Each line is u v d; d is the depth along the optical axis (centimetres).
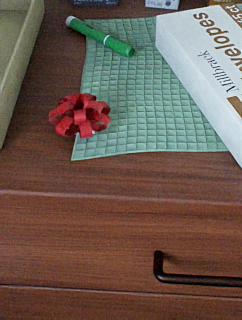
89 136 63.2
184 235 63.1
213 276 62.2
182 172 61.0
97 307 72.1
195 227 62.2
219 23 75.9
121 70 75.6
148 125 66.8
